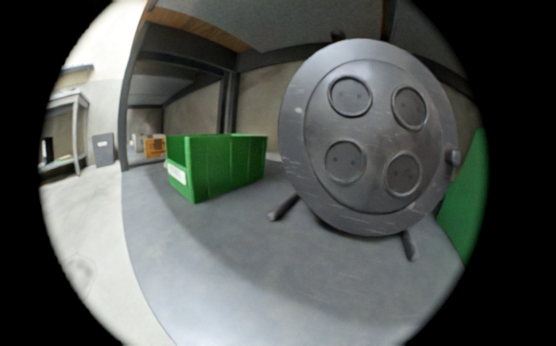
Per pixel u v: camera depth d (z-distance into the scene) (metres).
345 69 0.100
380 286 0.073
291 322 0.061
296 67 0.560
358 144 0.109
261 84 0.693
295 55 0.481
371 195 0.111
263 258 0.137
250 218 0.215
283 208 0.226
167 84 0.758
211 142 0.236
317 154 0.139
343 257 0.130
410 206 0.088
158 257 0.105
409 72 0.061
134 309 0.080
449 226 0.076
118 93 0.948
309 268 0.121
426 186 0.070
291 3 0.169
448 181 0.051
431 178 0.065
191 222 0.183
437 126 0.052
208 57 0.510
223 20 0.245
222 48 0.548
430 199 0.070
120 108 0.272
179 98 1.184
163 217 0.178
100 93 0.689
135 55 0.229
